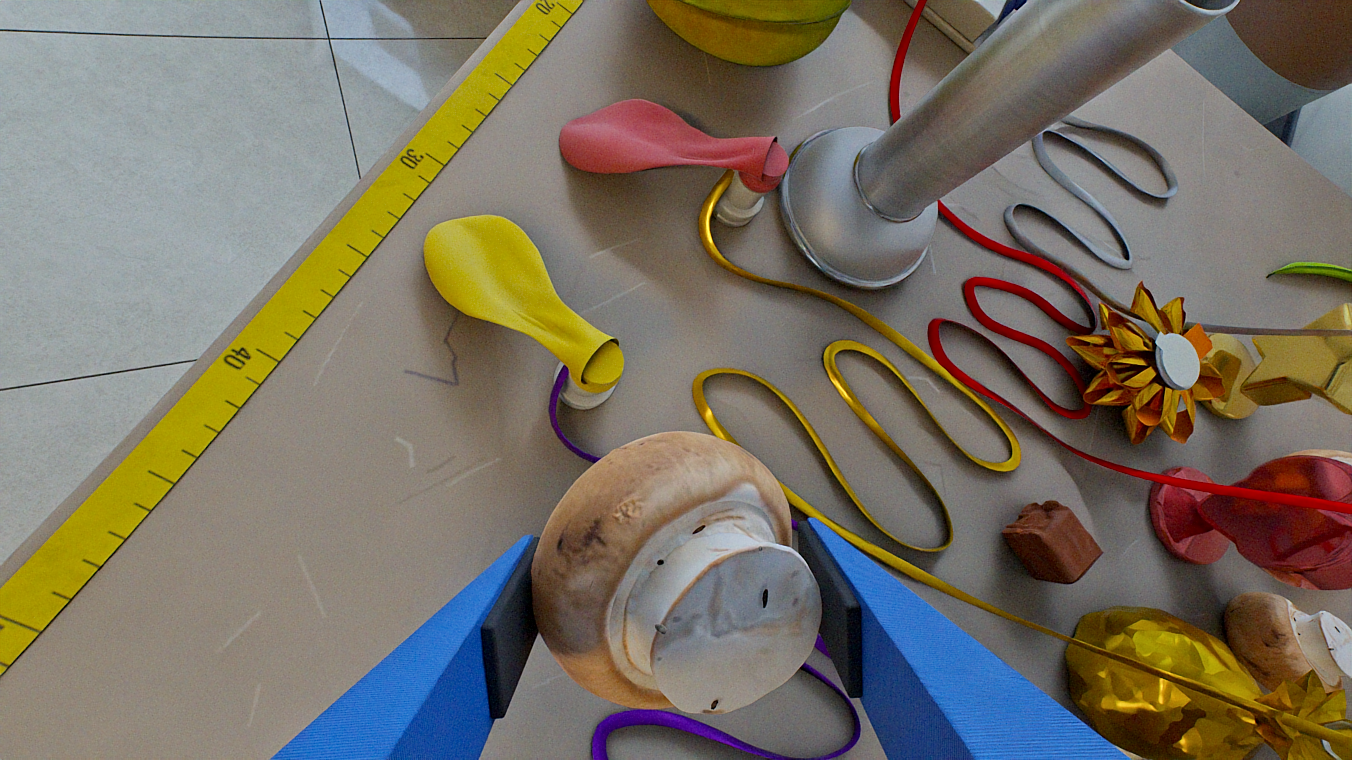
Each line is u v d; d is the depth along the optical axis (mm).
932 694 58
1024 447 300
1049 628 284
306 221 1056
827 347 274
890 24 327
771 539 97
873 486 270
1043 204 337
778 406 263
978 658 64
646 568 89
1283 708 223
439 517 214
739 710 233
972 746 51
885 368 284
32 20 993
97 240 960
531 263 222
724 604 85
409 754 58
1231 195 388
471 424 223
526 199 246
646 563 89
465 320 229
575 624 86
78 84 994
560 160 253
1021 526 277
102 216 968
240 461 199
